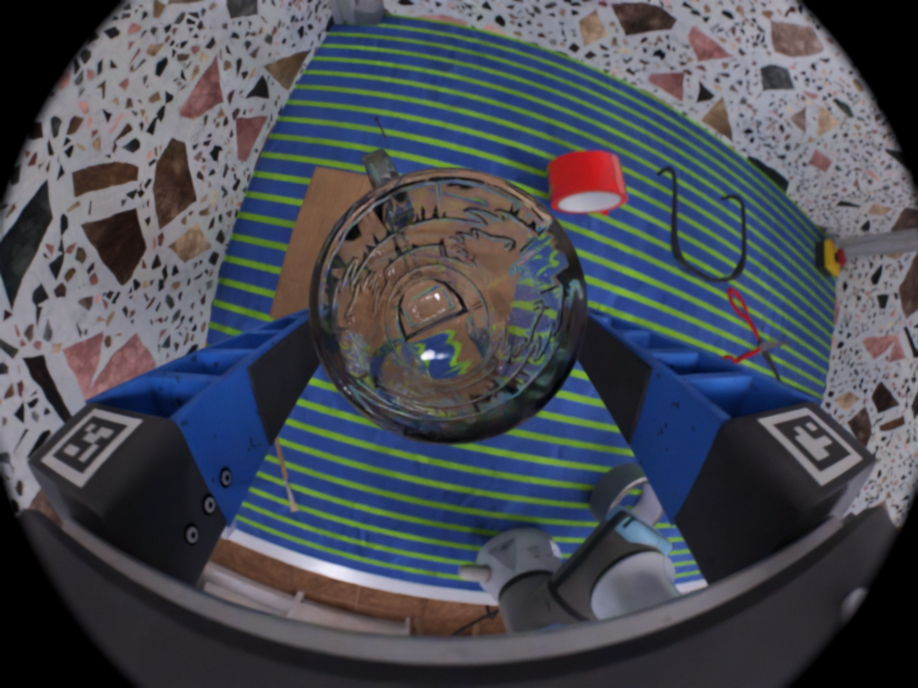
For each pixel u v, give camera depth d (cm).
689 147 46.3
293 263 41.1
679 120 45.9
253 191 40.2
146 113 16.8
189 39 16.2
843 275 49.9
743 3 16.7
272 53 30.2
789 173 43.0
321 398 42.6
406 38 40.9
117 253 20.2
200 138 26.2
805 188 43.3
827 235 50.8
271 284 41.2
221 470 5.2
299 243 41.0
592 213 44.9
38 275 10.8
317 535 43.2
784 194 49.4
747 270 48.4
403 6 38.2
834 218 44.0
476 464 44.9
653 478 6.3
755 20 18.1
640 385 7.1
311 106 40.3
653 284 46.3
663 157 45.8
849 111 18.5
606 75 44.3
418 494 44.3
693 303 47.2
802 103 25.6
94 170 13.8
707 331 47.7
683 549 49.9
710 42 27.1
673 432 5.8
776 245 49.2
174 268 30.0
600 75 44.2
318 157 41.0
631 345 7.8
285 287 41.1
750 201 48.1
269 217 40.7
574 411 45.8
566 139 44.1
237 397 6.1
